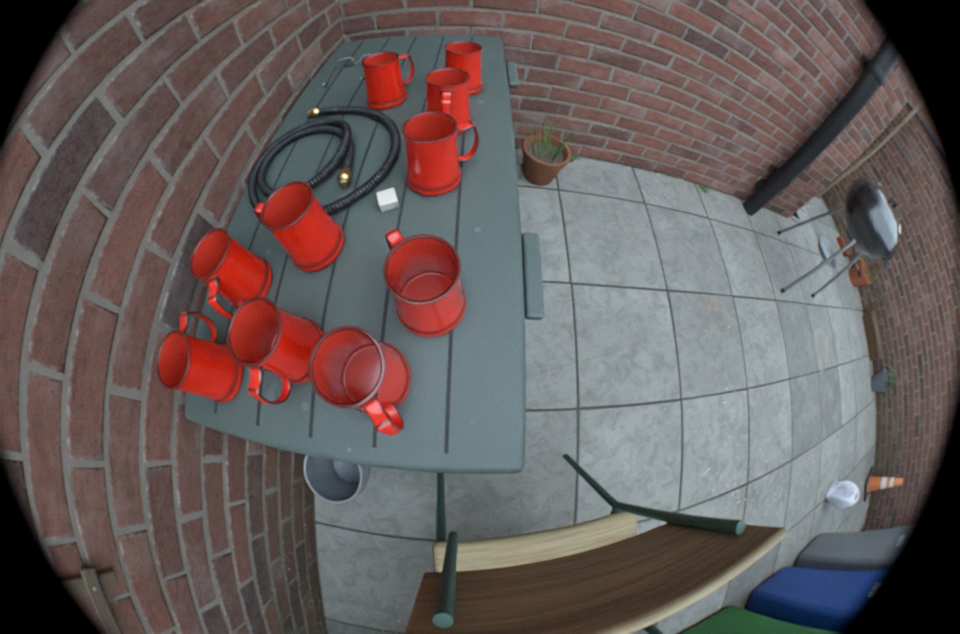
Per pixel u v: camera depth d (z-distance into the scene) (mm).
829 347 1043
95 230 163
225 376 314
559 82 952
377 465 329
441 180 434
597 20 664
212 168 386
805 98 555
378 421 258
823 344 1048
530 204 1205
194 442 352
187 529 264
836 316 1131
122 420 203
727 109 841
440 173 421
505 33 769
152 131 222
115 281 211
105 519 106
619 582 187
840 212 1415
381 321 389
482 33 774
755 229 1287
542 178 1178
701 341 1029
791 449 841
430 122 403
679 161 1231
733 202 1342
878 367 916
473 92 558
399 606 663
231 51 317
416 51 655
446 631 147
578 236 1162
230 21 271
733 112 842
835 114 466
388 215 446
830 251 907
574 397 948
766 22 370
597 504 820
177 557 208
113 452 170
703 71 721
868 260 1057
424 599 206
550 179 1193
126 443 200
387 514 792
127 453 196
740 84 695
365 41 695
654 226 1210
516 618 162
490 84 590
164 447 277
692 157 1181
